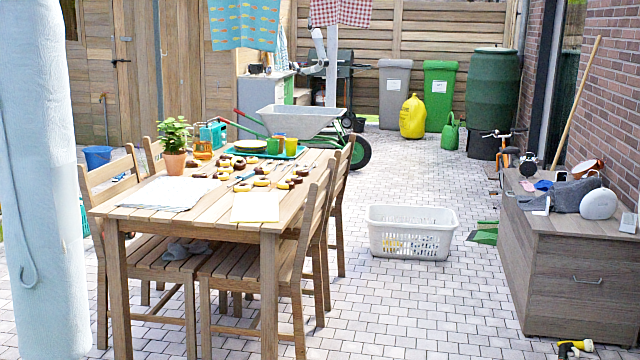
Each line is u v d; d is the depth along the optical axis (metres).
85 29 6.445
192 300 2.508
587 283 2.708
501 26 8.058
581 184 2.938
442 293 3.301
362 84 8.623
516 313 3.093
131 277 2.532
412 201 4.980
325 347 2.728
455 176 5.824
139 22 6.304
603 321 2.741
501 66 6.240
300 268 2.352
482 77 6.324
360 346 2.744
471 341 2.810
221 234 2.266
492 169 6.071
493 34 8.104
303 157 3.263
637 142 3.025
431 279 3.476
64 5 8.045
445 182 5.597
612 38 3.562
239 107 6.368
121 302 2.419
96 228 2.495
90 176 2.493
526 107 6.378
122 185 2.742
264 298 2.287
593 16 4.013
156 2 4.198
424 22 8.232
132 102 6.563
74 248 1.225
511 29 7.959
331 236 4.129
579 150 4.120
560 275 2.722
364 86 8.625
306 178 2.834
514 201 3.341
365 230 4.262
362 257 3.775
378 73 8.538
